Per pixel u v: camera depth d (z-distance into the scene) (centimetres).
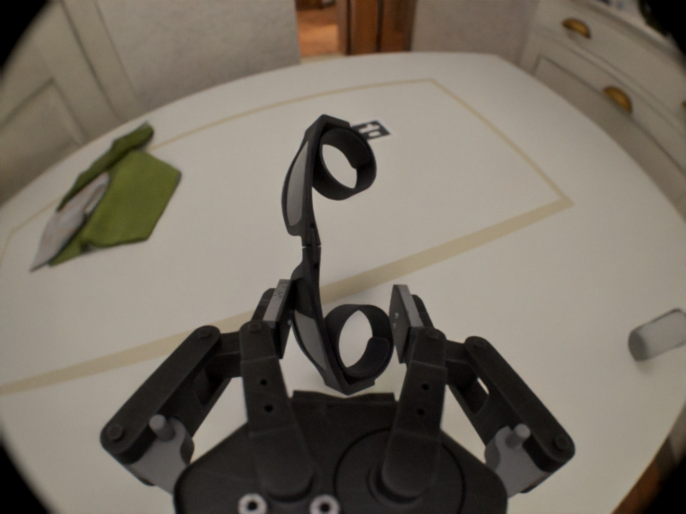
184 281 24.2
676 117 26.6
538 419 6.0
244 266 25.1
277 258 25.5
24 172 43.1
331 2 441.6
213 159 34.1
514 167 32.6
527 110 42.8
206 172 32.7
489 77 50.9
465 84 47.1
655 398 15.0
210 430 17.2
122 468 14.3
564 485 13.1
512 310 22.1
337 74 48.2
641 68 29.5
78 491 11.7
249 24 49.0
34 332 20.0
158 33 40.6
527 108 43.4
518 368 19.3
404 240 26.3
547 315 21.6
